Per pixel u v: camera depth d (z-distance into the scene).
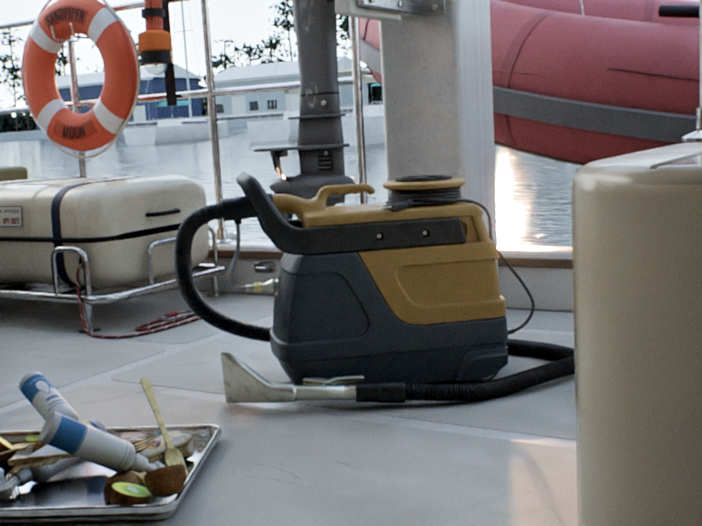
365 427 1.522
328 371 1.681
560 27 2.548
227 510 1.217
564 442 1.404
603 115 2.408
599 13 3.471
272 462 1.384
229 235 3.249
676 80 2.315
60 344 2.280
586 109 2.432
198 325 2.416
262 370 1.923
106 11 2.925
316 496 1.247
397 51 2.249
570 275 2.318
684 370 0.679
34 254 2.513
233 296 2.818
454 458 1.359
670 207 0.668
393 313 1.683
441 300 1.701
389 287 1.674
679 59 2.328
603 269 0.725
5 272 2.602
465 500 1.206
